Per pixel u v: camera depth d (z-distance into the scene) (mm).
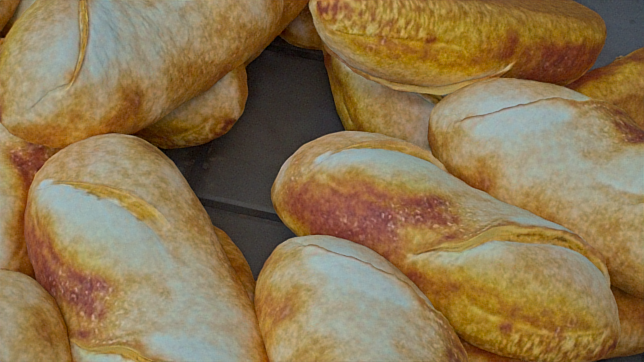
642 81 676
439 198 582
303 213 588
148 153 566
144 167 558
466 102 627
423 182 583
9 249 572
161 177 558
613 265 600
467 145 617
